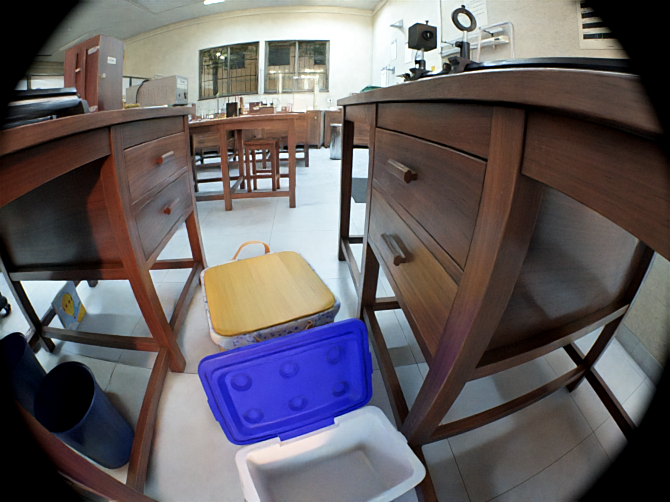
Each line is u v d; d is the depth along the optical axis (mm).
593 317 460
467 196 333
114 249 633
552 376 783
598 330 945
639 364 636
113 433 448
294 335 474
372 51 5237
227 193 2235
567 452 469
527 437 583
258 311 839
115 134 480
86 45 532
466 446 616
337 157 4506
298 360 488
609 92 83
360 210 2354
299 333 481
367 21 4838
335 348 525
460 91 270
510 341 433
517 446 565
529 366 858
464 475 526
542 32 1059
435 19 2434
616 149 108
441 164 396
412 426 495
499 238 270
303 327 835
